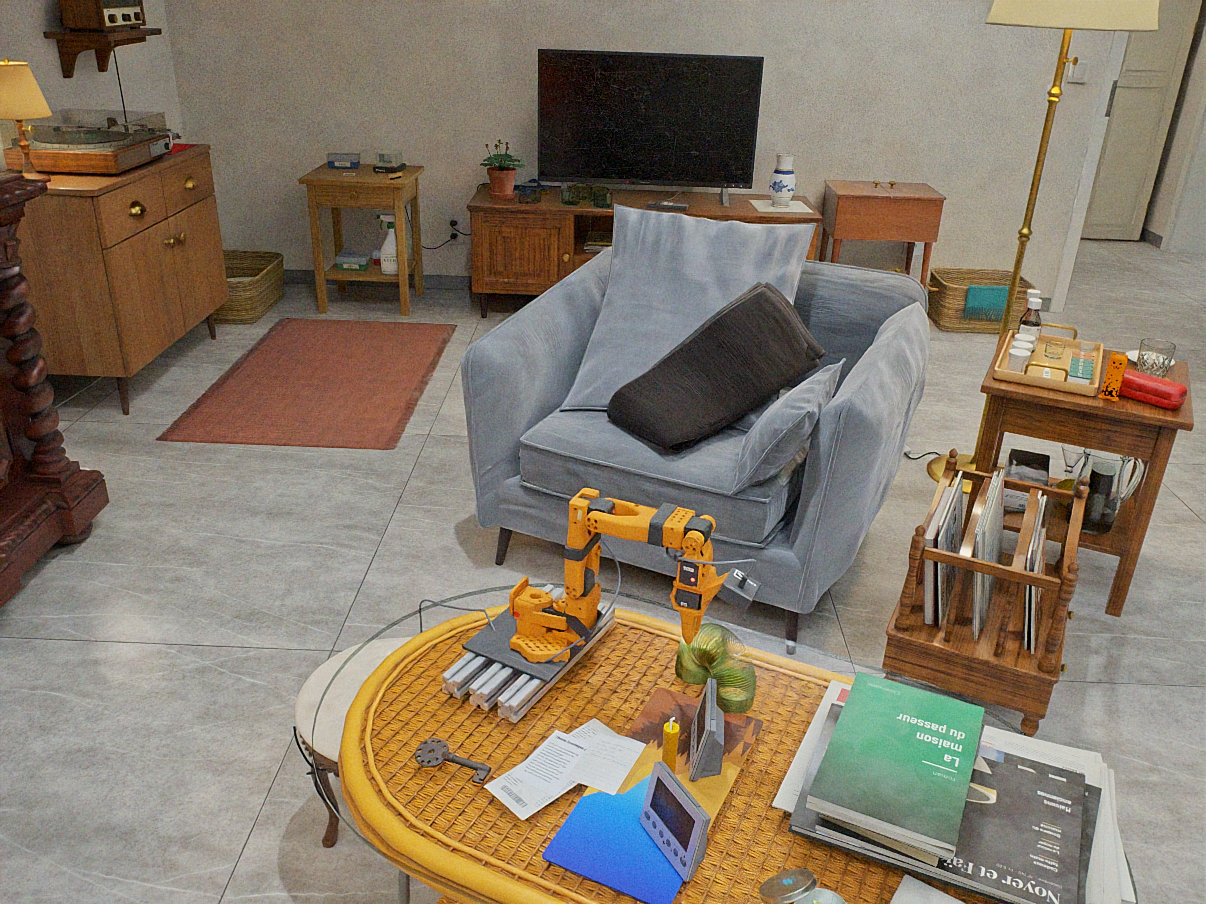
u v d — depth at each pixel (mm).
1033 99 4463
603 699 1411
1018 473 2760
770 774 1287
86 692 2128
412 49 4441
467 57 4449
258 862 1739
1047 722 2135
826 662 2301
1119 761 2034
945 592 2134
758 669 1482
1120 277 5513
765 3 4322
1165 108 5972
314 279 4901
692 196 4555
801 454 2365
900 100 4479
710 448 2317
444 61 4459
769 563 2217
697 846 1085
